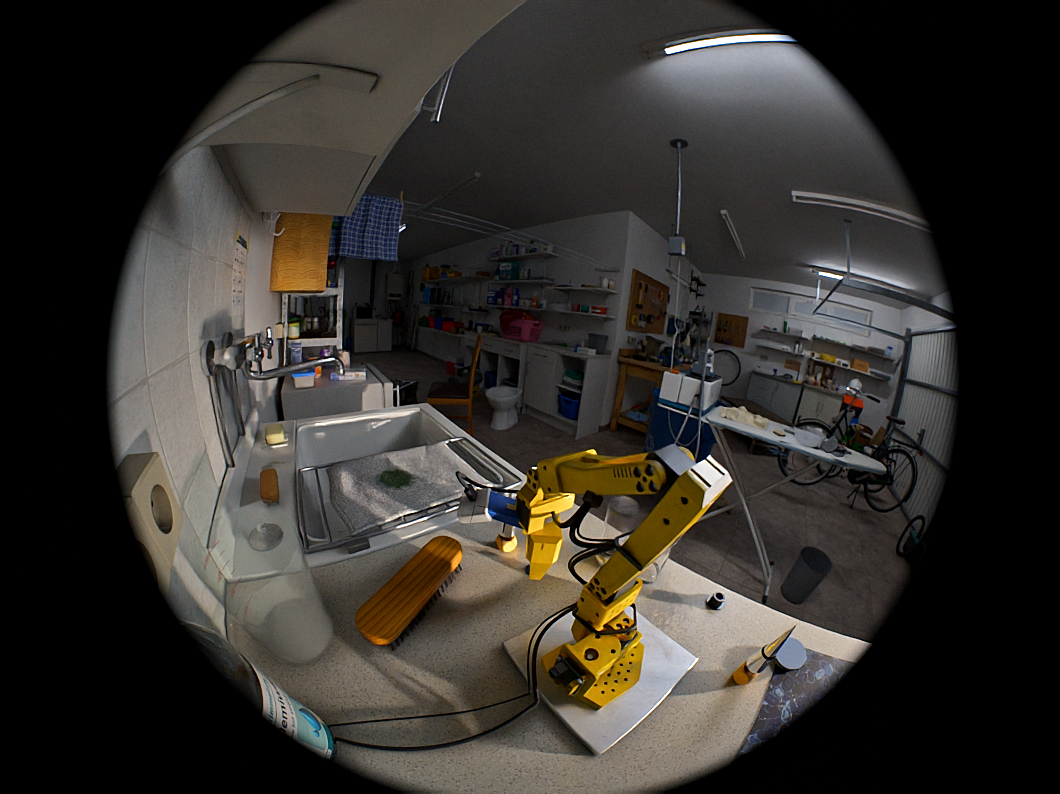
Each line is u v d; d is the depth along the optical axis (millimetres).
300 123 127
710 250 3343
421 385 4342
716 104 854
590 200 2610
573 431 3079
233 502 288
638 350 3399
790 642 173
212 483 247
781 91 539
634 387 3628
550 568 365
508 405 2969
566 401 3387
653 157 1582
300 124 128
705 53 548
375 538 365
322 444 717
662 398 1424
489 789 71
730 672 173
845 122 430
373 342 6561
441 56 96
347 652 181
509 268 3917
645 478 169
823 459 821
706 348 1244
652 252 3207
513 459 2456
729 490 2103
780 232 2030
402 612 223
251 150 214
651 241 3138
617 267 2899
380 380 1404
